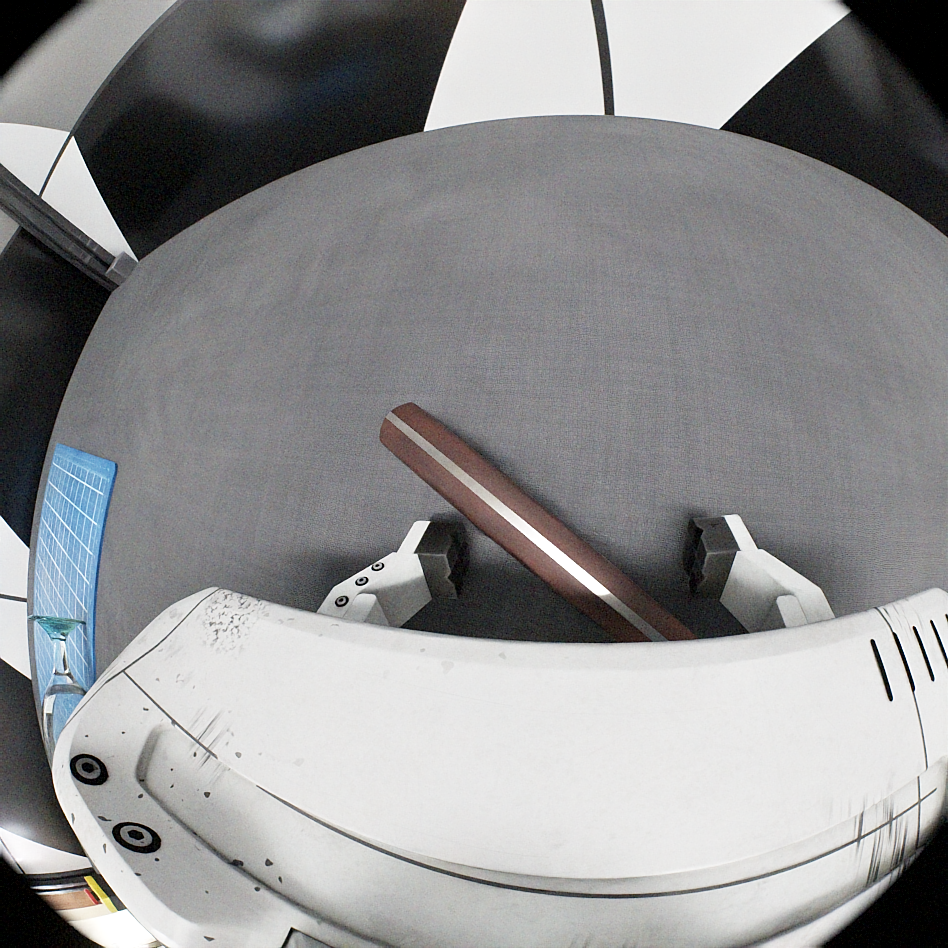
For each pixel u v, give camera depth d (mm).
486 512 93
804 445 95
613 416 119
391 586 92
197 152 214
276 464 153
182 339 219
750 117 122
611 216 143
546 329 135
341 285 176
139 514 181
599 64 133
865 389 88
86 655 170
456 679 52
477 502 95
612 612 80
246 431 165
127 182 221
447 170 187
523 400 129
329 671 56
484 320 144
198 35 84
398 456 111
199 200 280
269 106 181
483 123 201
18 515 269
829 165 114
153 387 215
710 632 91
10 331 220
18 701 186
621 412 118
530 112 188
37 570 248
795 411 99
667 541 103
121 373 252
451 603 116
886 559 71
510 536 91
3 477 242
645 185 144
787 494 93
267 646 62
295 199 234
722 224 126
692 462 107
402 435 111
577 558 85
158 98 132
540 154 171
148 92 120
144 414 210
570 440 121
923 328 76
